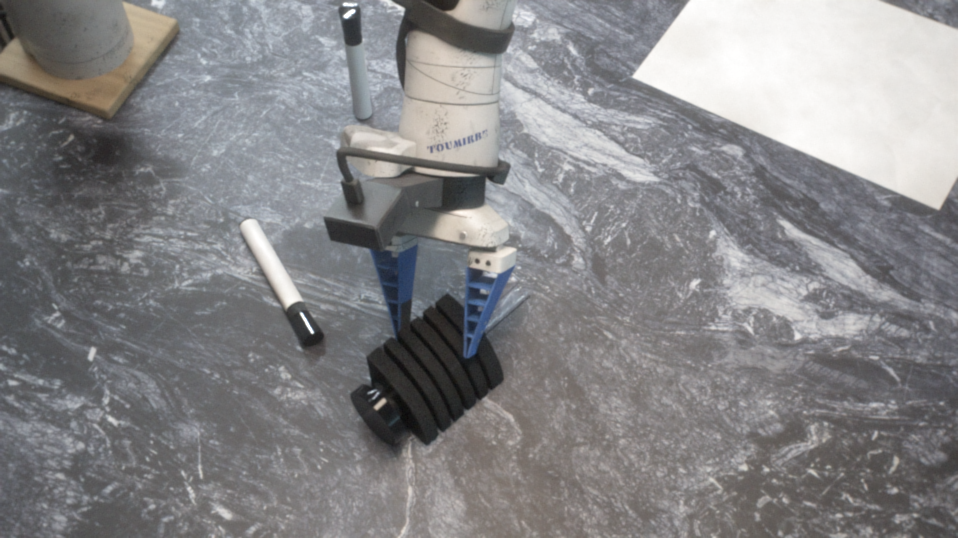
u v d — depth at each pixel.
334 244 1.053
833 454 0.938
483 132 0.866
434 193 0.864
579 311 1.012
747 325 1.002
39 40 1.106
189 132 1.125
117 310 1.019
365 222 0.781
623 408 0.962
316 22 1.201
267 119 1.133
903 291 1.019
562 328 1.003
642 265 1.037
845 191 1.077
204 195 1.085
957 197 1.071
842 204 1.069
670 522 0.909
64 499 0.927
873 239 1.048
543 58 1.171
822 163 1.094
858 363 0.982
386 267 0.931
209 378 0.982
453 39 0.837
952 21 1.186
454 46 0.842
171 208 1.077
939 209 1.064
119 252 1.052
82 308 1.021
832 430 0.949
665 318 1.007
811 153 1.101
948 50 1.165
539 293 1.022
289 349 0.996
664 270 1.033
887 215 1.062
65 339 1.005
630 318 1.008
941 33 1.178
